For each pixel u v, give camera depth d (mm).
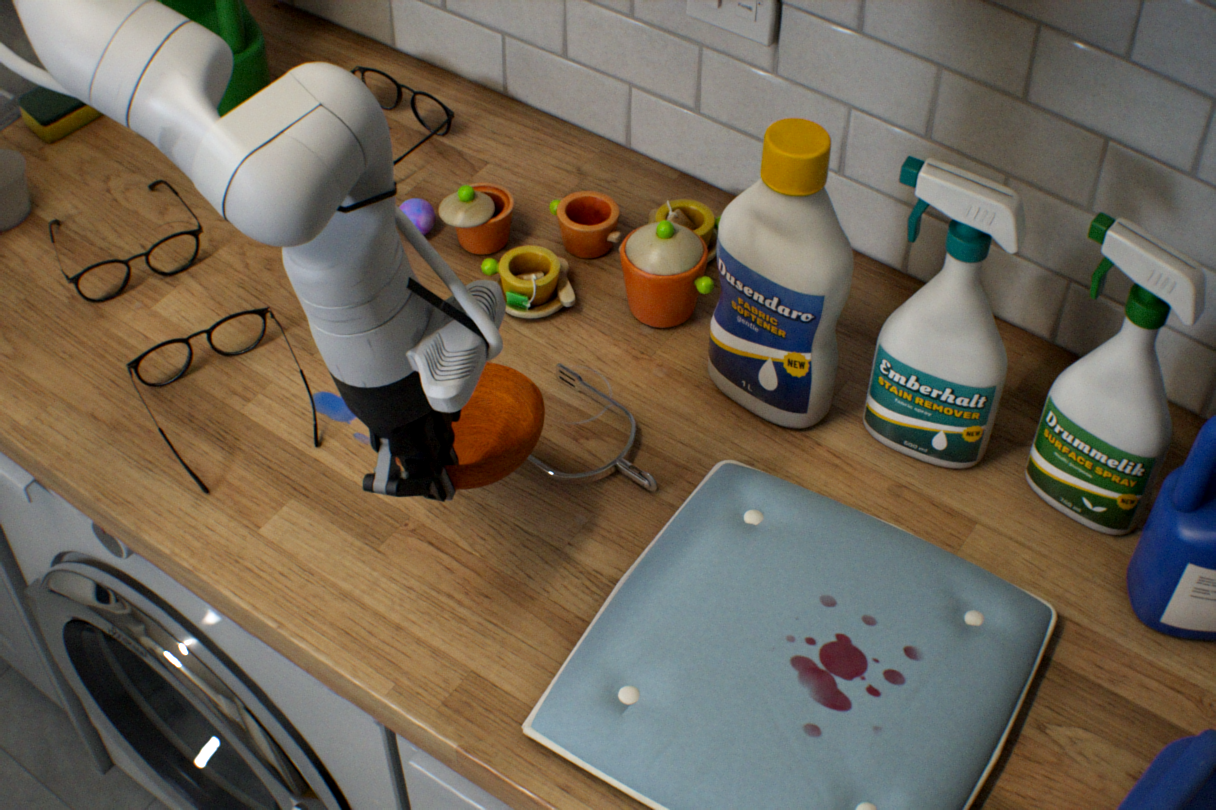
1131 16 1105
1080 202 1246
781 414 1275
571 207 1419
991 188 1084
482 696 1112
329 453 1262
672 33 1401
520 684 1120
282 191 804
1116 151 1191
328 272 883
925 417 1228
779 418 1280
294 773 1455
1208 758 984
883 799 1025
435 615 1159
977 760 1052
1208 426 1028
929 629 1109
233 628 1379
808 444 1279
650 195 1485
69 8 804
